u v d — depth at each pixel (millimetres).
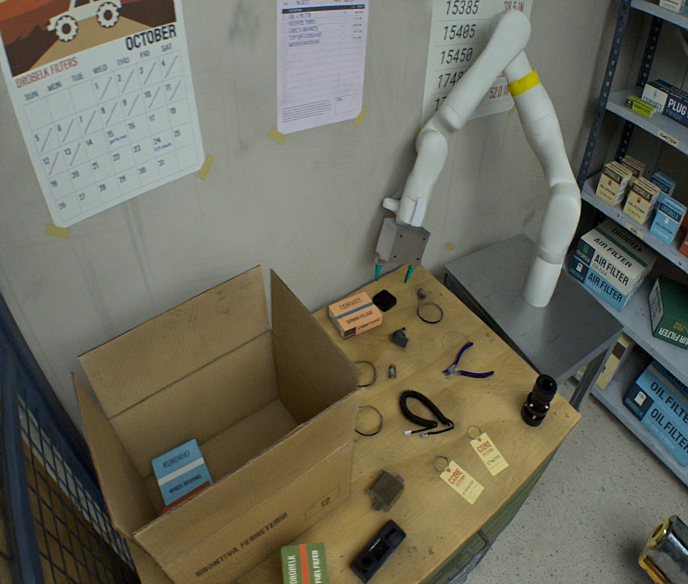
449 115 980
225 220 901
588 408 2012
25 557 402
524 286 1257
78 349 824
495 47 909
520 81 974
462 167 1297
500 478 843
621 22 1297
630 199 1552
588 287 1859
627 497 1671
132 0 582
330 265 1164
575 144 1701
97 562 748
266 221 967
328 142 959
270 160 894
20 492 458
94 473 910
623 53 1600
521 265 1369
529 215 1738
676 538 1148
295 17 760
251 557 692
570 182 1073
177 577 576
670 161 1701
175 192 800
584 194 1698
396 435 919
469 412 956
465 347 1072
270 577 712
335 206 1069
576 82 1468
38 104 571
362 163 1051
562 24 1244
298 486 660
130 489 603
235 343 809
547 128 982
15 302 692
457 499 816
